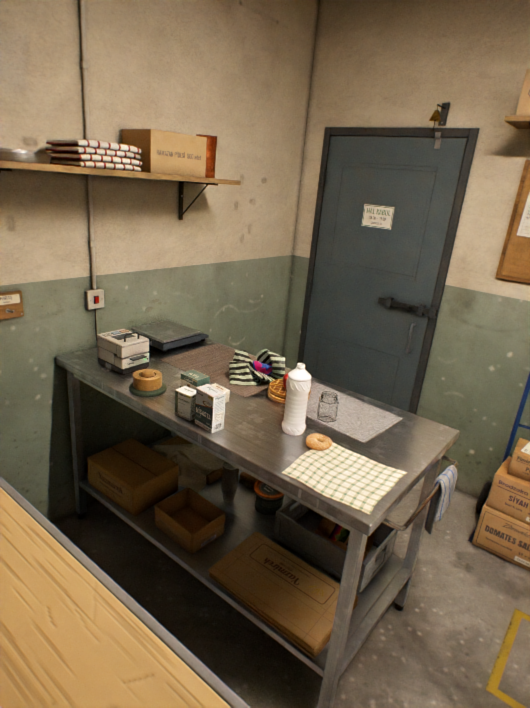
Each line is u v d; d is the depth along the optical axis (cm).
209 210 264.8
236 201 279.4
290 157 306.4
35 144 184.2
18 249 190.5
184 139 206.2
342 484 141.3
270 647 187.8
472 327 272.5
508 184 245.0
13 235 187.5
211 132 250.1
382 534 206.5
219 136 255.1
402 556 240.9
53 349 215.0
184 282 265.6
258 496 222.5
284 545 207.7
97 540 233.7
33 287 199.7
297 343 354.6
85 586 15.5
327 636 164.2
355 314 317.2
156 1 205.9
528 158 237.0
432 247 275.5
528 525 233.0
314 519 223.7
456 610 212.2
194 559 195.9
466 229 262.7
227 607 203.6
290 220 325.6
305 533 197.3
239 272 299.7
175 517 218.0
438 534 258.9
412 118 267.3
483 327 268.7
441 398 293.7
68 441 235.6
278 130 290.2
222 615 199.7
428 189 269.7
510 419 270.7
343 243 311.0
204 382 191.6
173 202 243.9
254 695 169.8
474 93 245.4
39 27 173.8
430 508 163.0
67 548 17.2
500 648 195.9
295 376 159.3
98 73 195.3
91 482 234.3
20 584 15.4
